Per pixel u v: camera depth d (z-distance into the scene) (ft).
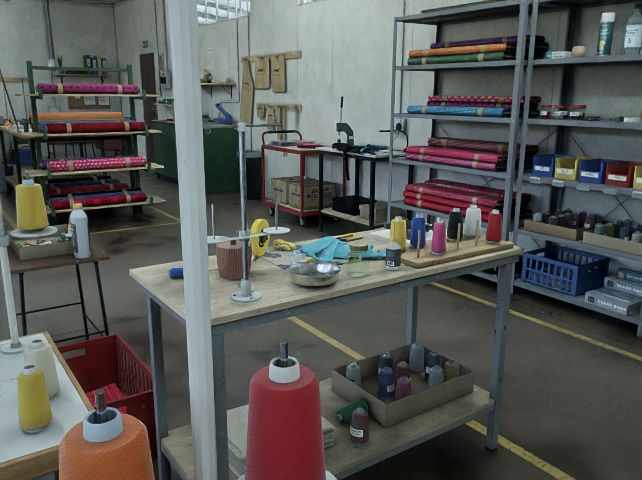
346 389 7.118
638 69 11.767
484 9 13.307
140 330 11.049
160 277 5.671
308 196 19.579
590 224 12.345
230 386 8.968
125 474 1.143
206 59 28.074
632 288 11.606
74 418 3.527
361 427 6.186
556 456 7.300
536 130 13.846
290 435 1.368
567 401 8.604
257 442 1.393
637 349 10.377
